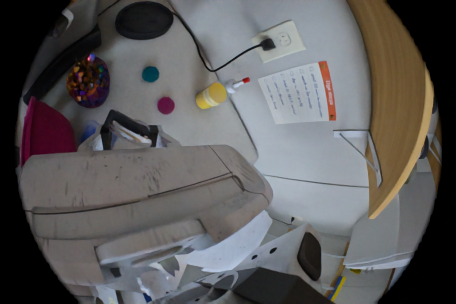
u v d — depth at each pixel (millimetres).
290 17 142
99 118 152
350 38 92
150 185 54
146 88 222
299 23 143
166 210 50
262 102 362
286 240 60
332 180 373
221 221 51
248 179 94
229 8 183
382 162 105
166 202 54
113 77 160
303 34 158
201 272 985
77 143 116
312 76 217
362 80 132
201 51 334
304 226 59
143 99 220
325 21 103
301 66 217
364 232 239
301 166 440
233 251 515
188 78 295
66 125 56
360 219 351
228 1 166
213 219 53
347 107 200
